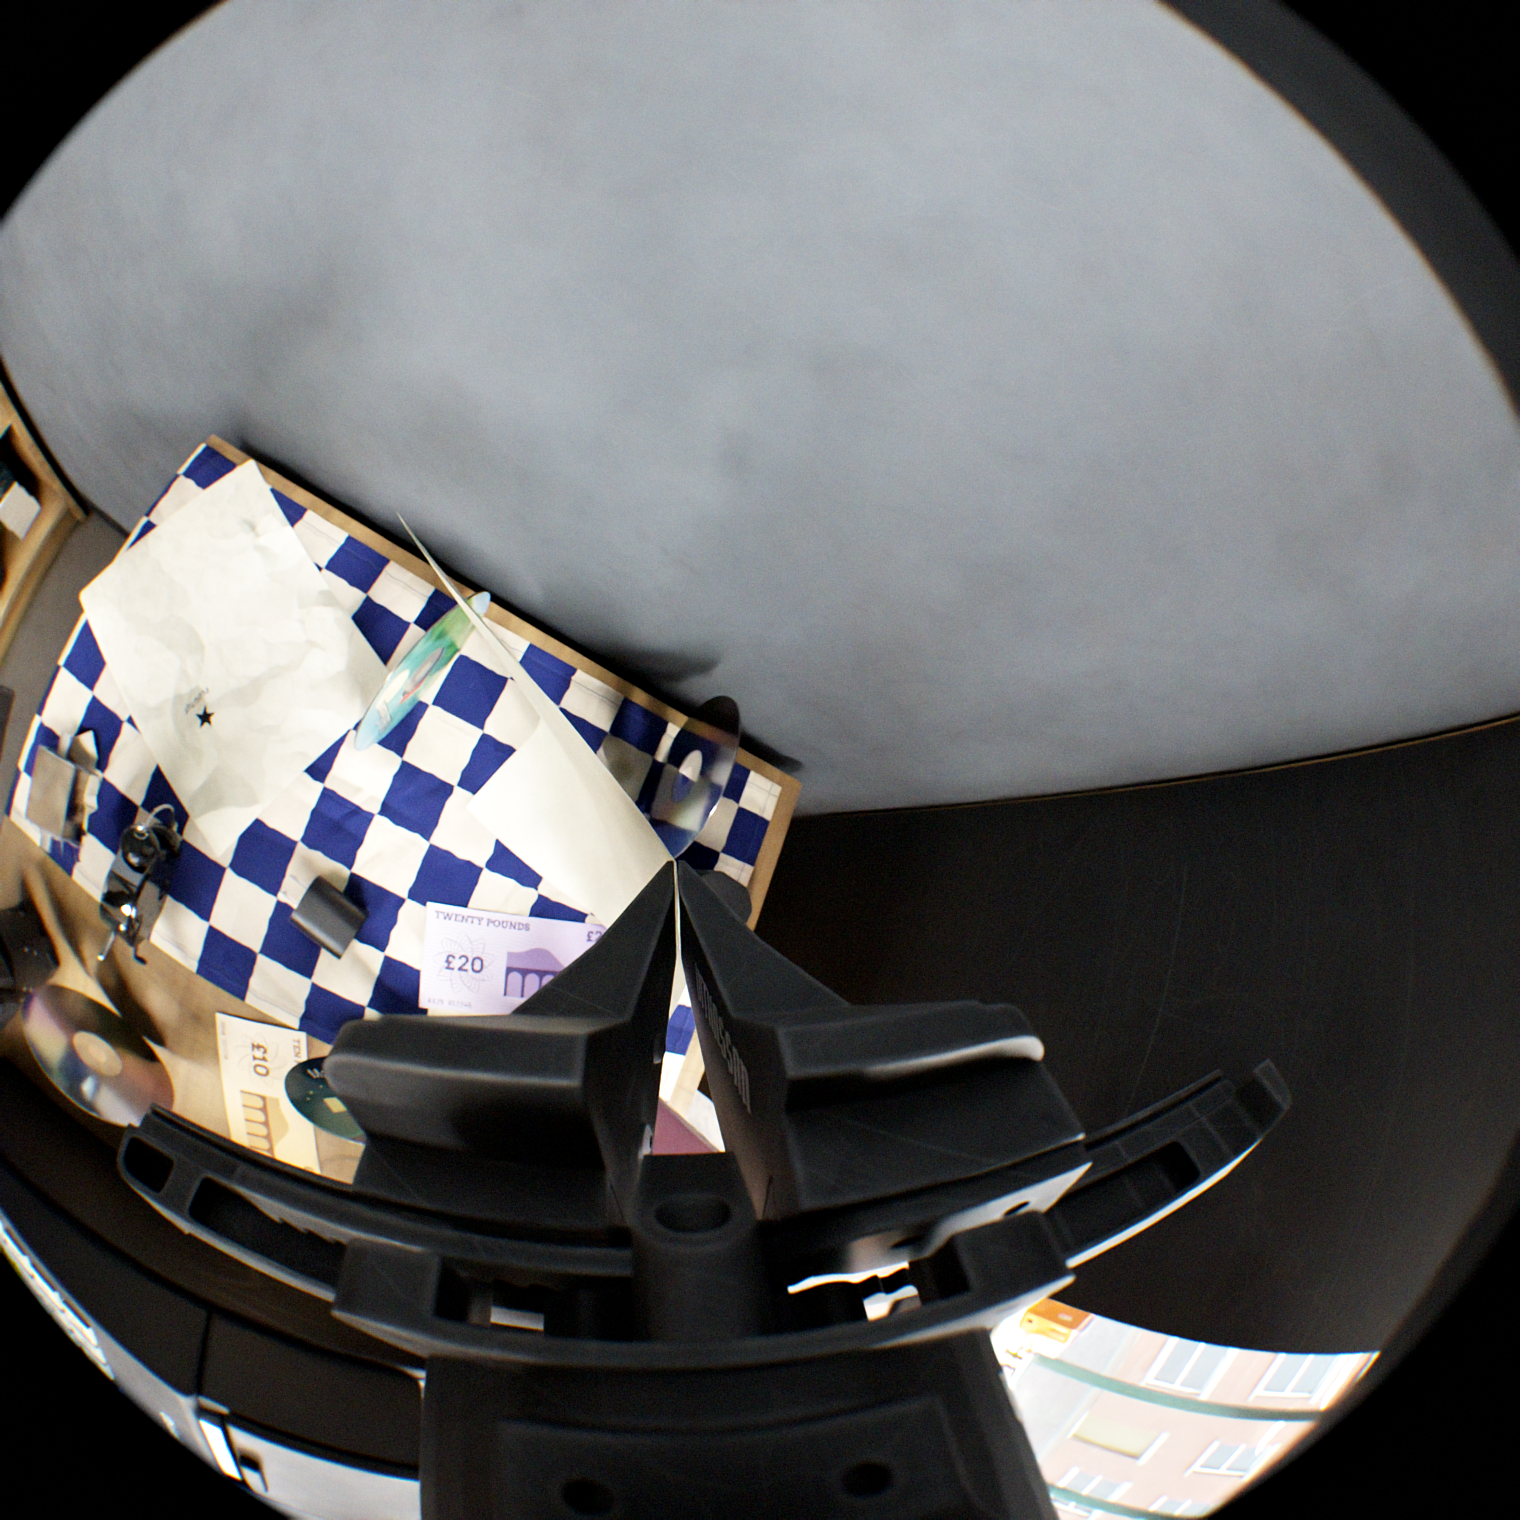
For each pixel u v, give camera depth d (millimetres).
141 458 338
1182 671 222
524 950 342
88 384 202
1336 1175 92
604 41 63
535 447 242
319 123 69
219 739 248
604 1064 51
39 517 435
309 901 250
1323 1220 81
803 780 547
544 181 113
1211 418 117
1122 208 76
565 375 196
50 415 250
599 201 120
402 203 117
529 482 269
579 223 129
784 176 104
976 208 96
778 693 400
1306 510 119
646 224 127
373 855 300
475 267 149
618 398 203
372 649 317
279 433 268
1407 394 57
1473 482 52
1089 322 113
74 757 171
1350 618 139
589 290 155
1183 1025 222
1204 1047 203
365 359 200
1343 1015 140
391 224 126
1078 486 168
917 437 179
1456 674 109
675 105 85
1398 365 53
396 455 271
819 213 113
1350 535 113
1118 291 99
